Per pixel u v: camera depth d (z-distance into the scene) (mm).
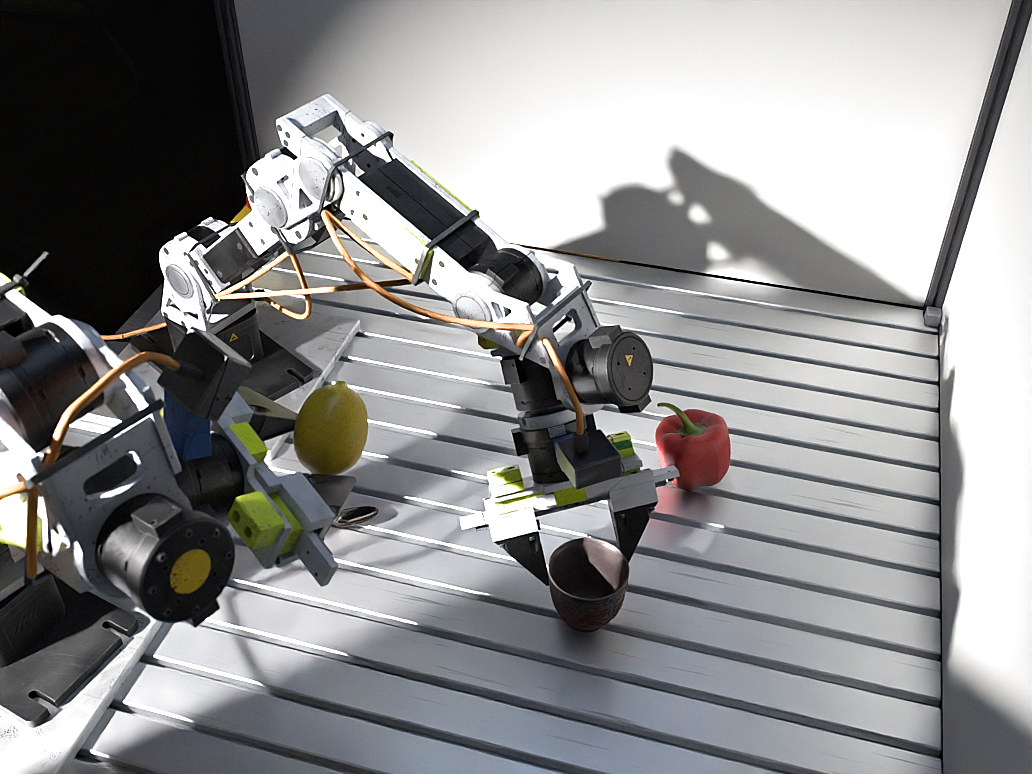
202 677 1010
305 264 1513
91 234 2986
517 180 1485
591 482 906
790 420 1261
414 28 1389
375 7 1387
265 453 731
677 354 1356
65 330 614
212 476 701
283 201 1014
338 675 997
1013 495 855
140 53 3913
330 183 954
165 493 639
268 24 1445
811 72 1281
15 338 612
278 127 972
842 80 1276
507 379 965
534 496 993
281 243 1053
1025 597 767
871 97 1279
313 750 938
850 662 1006
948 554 1067
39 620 993
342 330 1374
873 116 1292
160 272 2843
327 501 741
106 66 3828
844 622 1040
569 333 977
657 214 1456
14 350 587
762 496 1168
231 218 3047
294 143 971
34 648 993
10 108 3579
